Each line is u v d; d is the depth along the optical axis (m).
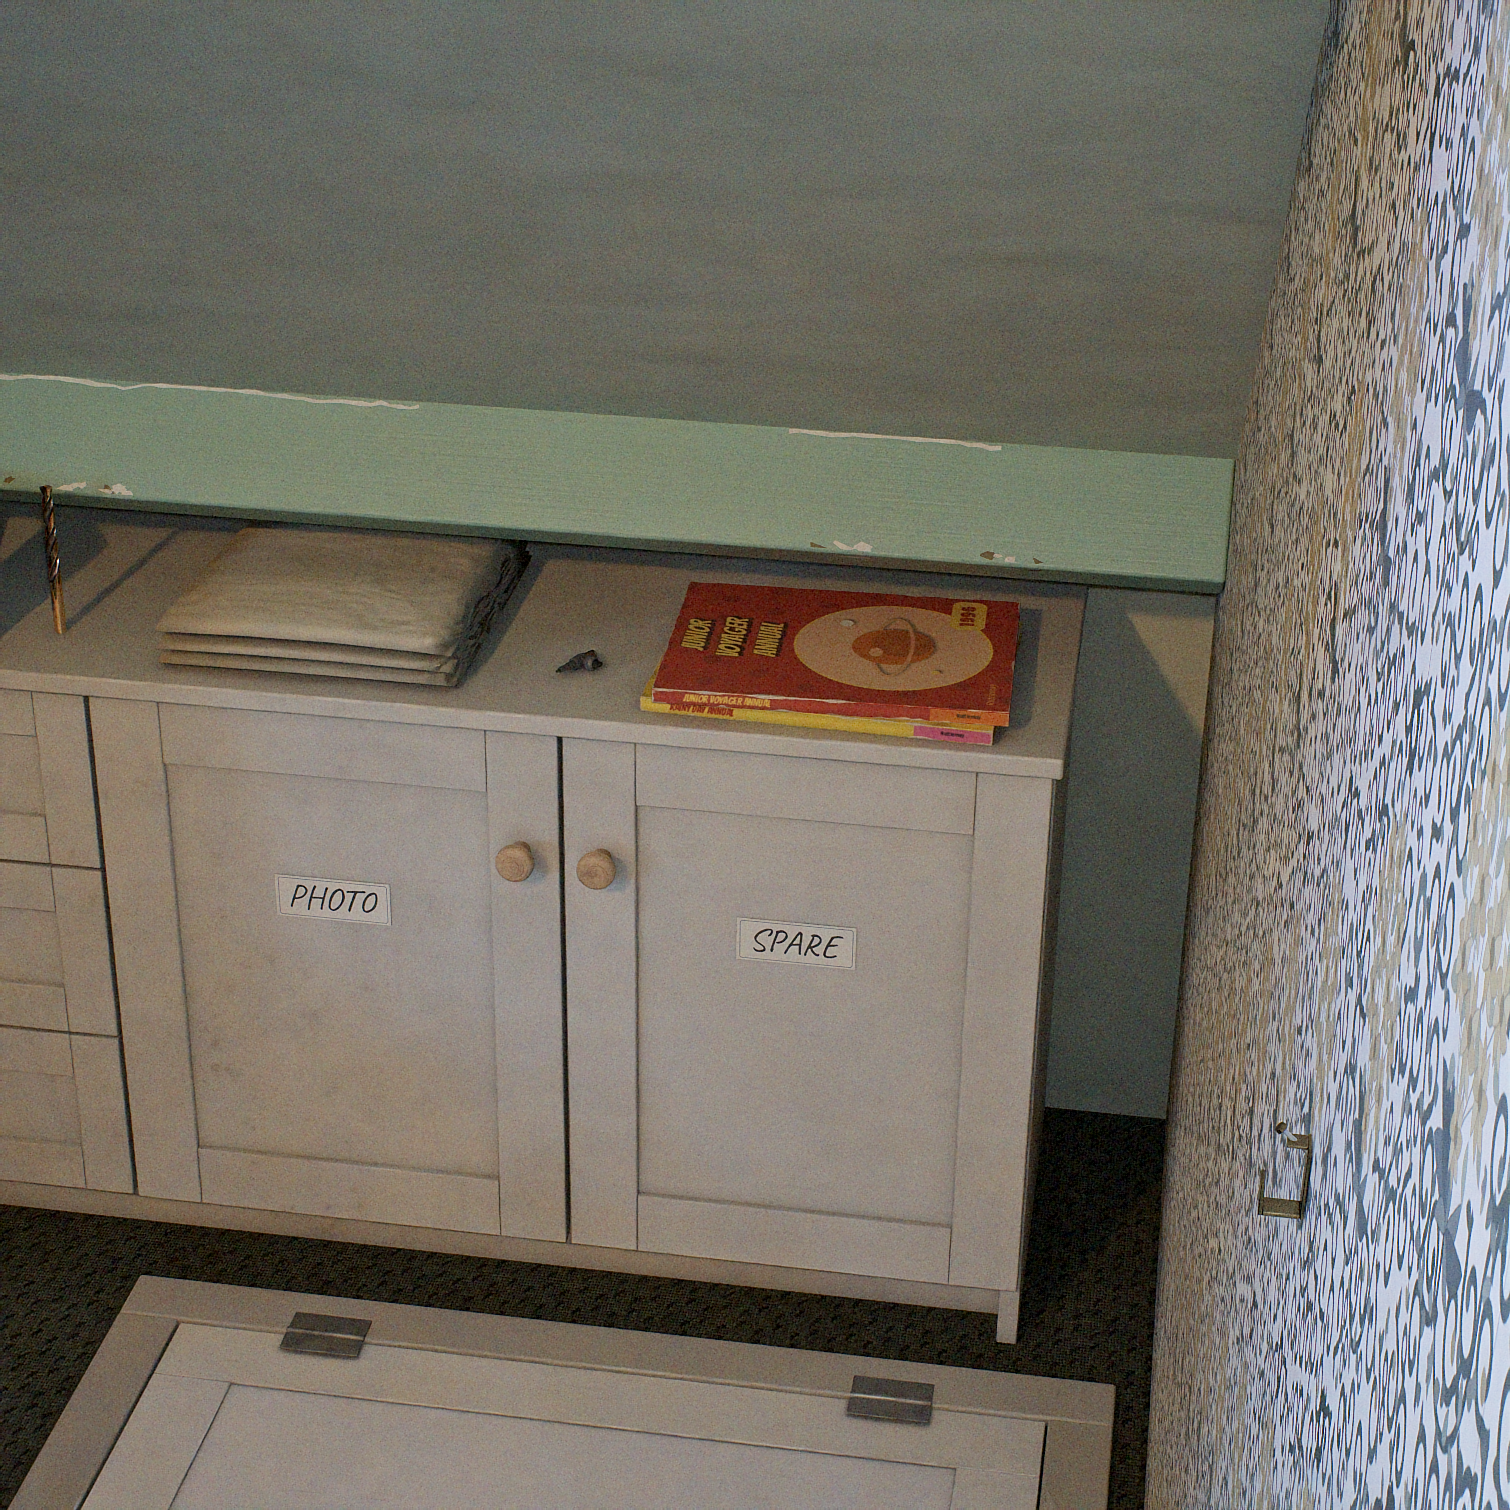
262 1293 2.576
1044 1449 2.423
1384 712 0.661
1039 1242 2.680
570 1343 2.520
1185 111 1.450
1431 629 0.567
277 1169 2.561
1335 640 0.859
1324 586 0.939
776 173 1.627
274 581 2.417
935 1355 2.531
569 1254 2.628
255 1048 2.513
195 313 2.130
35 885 2.463
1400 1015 0.562
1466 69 0.594
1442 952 0.497
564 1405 2.451
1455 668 0.516
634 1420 2.436
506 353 2.163
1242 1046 1.257
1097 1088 2.860
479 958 2.434
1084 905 2.769
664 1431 2.424
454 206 1.764
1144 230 1.670
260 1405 2.449
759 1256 2.522
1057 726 2.296
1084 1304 2.599
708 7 1.366
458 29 1.433
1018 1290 2.519
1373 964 0.633
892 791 2.294
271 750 2.366
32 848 2.446
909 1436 2.423
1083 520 2.301
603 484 2.352
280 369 2.303
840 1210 2.494
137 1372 2.476
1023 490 2.309
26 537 2.604
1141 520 2.295
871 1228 2.489
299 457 2.386
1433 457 0.594
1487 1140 0.417
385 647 2.320
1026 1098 2.404
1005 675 2.319
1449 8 0.649
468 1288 2.604
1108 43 1.362
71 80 1.581
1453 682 0.517
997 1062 2.393
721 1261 2.605
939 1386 2.477
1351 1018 0.680
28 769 2.419
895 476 2.323
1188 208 1.617
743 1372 2.489
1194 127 1.474
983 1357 2.530
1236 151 1.507
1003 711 2.260
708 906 2.376
